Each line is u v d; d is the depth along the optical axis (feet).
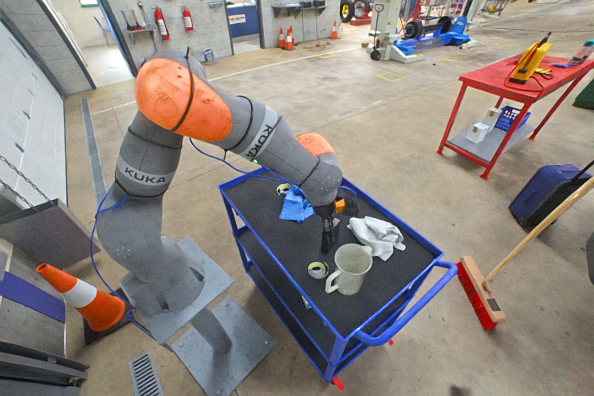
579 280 5.806
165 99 1.375
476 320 5.212
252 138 1.835
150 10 15.632
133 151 1.733
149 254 2.243
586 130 10.909
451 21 20.614
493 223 7.138
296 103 13.028
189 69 1.477
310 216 3.621
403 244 3.240
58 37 14.071
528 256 6.300
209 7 17.416
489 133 9.739
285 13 20.813
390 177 8.700
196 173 9.087
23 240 5.118
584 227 6.952
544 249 6.441
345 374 4.617
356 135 10.670
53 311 5.165
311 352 4.343
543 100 13.438
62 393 4.133
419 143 10.225
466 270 5.660
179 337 5.139
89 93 15.697
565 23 28.510
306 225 3.507
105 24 25.870
